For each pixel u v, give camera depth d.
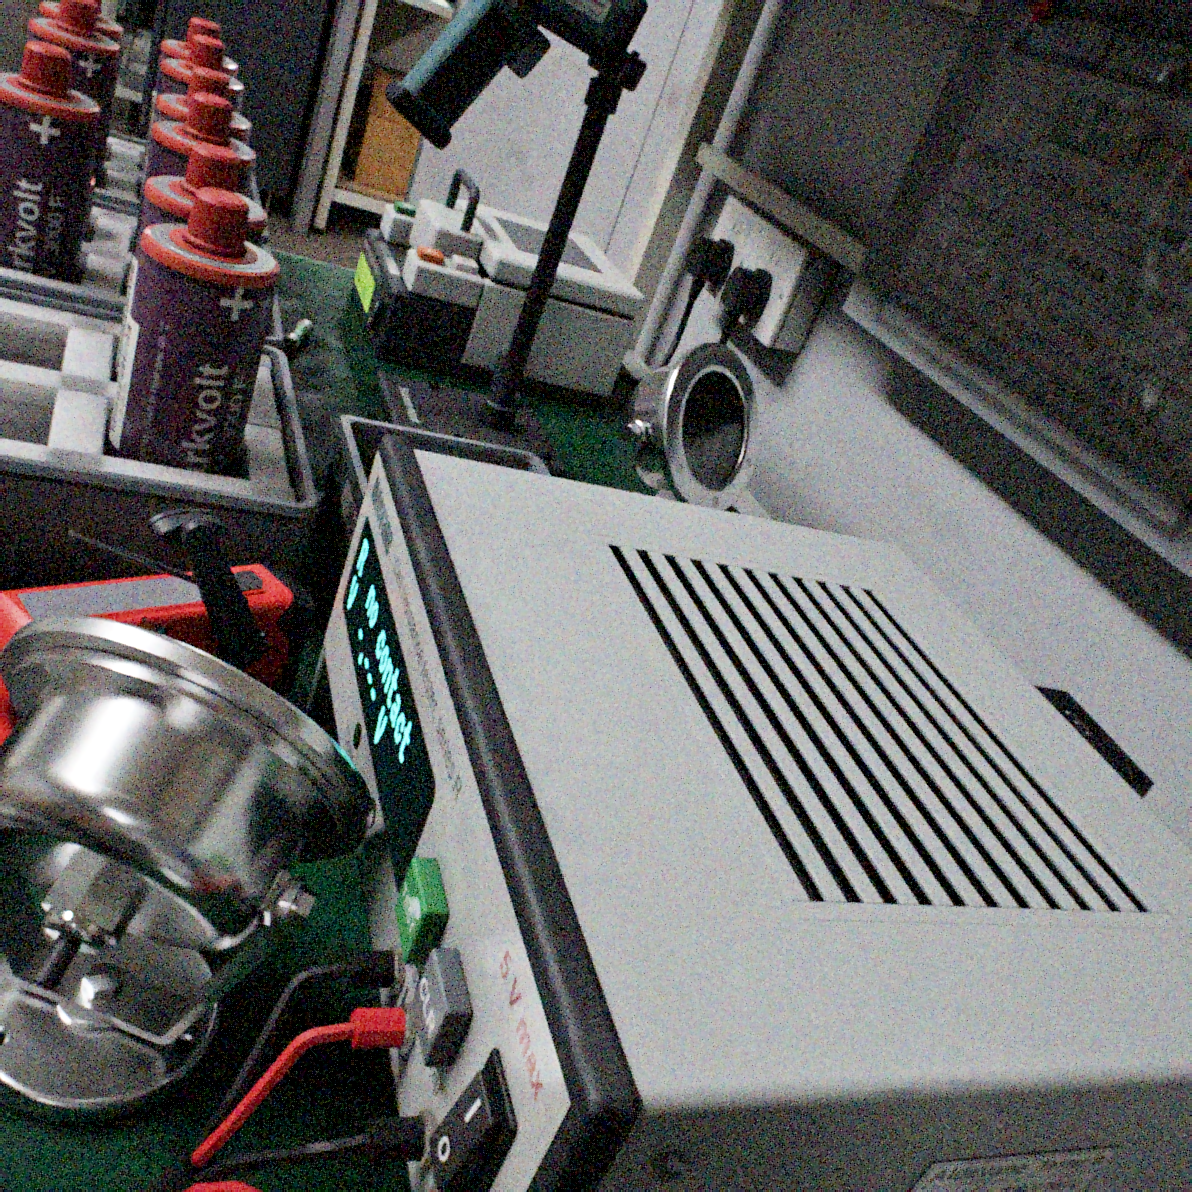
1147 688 0.626
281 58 3.830
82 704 0.298
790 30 1.076
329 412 0.811
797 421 0.974
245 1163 0.264
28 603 0.418
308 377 0.852
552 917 0.234
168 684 0.293
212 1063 0.356
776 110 1.079
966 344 0.719
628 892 0.253
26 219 0.652
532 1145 0.217
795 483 0.963
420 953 0.280
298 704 0.521
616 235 1.387
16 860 0.315
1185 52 0.598
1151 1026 0.277
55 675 0.307
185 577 0.438
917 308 0.767
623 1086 0.204
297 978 0.295
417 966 0.292
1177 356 0.576
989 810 0.339
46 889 0.329
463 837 0.275
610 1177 0.217
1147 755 0.620
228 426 0.538
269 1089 0.277
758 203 1.005
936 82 0.866
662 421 0.734
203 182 0.565
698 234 1.190
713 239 1.045
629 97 1.411
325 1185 0.336
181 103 0.736
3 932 0.337
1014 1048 0.253
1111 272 0.622
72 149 0.646
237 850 0.298
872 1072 0.232
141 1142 0.328
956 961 0.273
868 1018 0.246
